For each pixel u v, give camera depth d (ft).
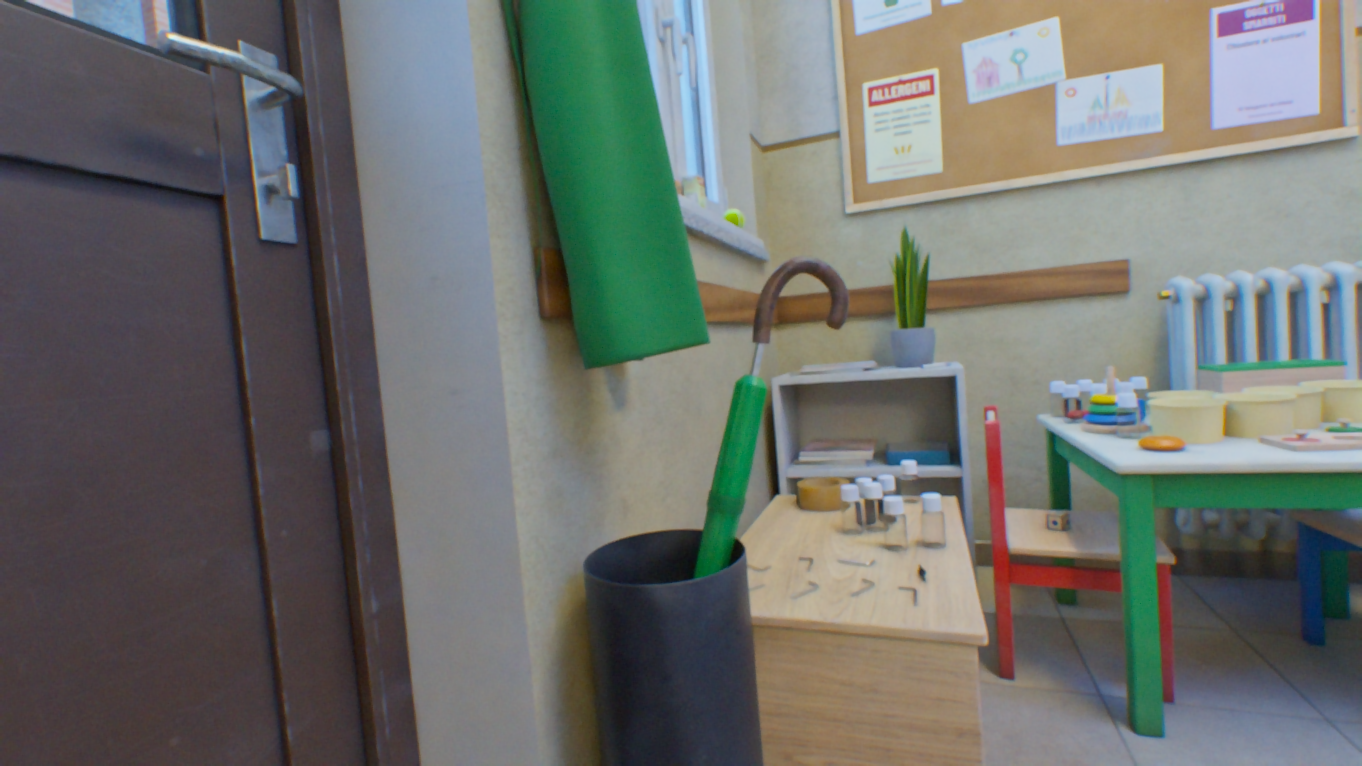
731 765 2.234
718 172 5.796
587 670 2.663
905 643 2.540
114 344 1.743
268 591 2.081
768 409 6.073
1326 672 3.883
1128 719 3.562
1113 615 4.838
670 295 2.517
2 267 1.539
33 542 1.561
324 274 2.257
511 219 2.353
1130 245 5.430
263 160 2.119
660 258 2.510
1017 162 5.658
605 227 2.363
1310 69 4.886
